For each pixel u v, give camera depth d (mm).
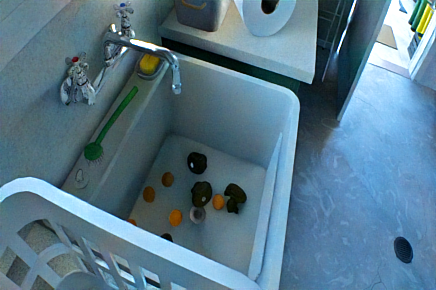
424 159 1979
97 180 664
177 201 1015
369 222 1661
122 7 650
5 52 409
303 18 1093
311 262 1505
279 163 845
